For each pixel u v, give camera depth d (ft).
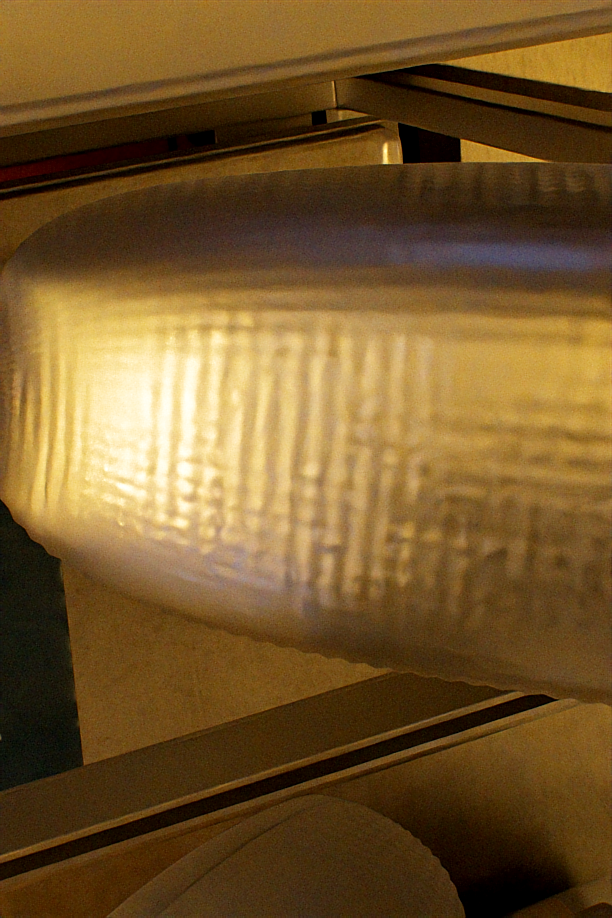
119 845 0.979
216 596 0.225
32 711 3.017
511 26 0.758
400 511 0.211
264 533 0.217
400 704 1.059
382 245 0.209
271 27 0.712
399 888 0.223
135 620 3.412
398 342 0.206
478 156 3.390
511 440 0.206
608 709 1.165
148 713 3.500
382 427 0.208
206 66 0.706
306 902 0.211
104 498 0.224
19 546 2.897
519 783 1.155
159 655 3.463
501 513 0.209
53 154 3.180
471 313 0.205
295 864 0.221
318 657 3.625
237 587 0.222
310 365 0.209
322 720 1.050
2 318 0.232
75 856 0.971
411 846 0.241
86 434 0.222
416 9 0.735
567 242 0.207
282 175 0.232
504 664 0.219
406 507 0.211
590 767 1.177
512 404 0.205
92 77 0.688
